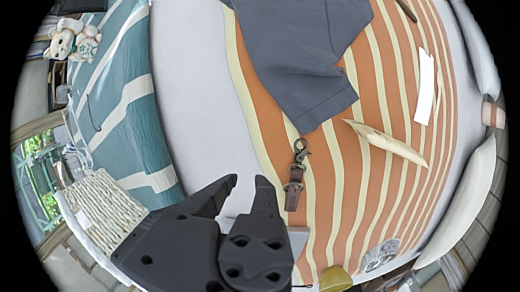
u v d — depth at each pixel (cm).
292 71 14.7
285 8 13.2
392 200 20.3
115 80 19.1
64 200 11.2
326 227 23.6
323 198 21.6
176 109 20.2
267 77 15.9
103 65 18.4
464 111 10.6
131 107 17.1
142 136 18.3
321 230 24.0
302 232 22.5
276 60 13.8
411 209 20.5
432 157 16.3
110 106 21.3
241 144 20.6
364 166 19.1
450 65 9.0
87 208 16.3
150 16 15.2
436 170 16.7
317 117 17.2
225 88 18.4
